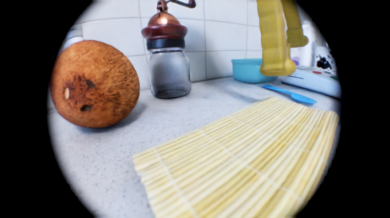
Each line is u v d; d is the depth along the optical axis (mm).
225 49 471
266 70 169
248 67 370
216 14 411
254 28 501
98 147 134
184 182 81
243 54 517
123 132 163
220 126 148
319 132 118
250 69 367
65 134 161
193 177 85
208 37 426
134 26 320
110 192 84
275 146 112
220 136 129
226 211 62
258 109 185
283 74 162
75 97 111
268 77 384
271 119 157
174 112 214
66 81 107
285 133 129
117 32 307
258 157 102
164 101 272
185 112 212
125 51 331
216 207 66
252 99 252
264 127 142
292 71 154
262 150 108
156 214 62
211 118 186
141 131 164
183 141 124
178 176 86
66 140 147
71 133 164
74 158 116
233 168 92
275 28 140
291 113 169
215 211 63
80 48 120
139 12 314
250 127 142
